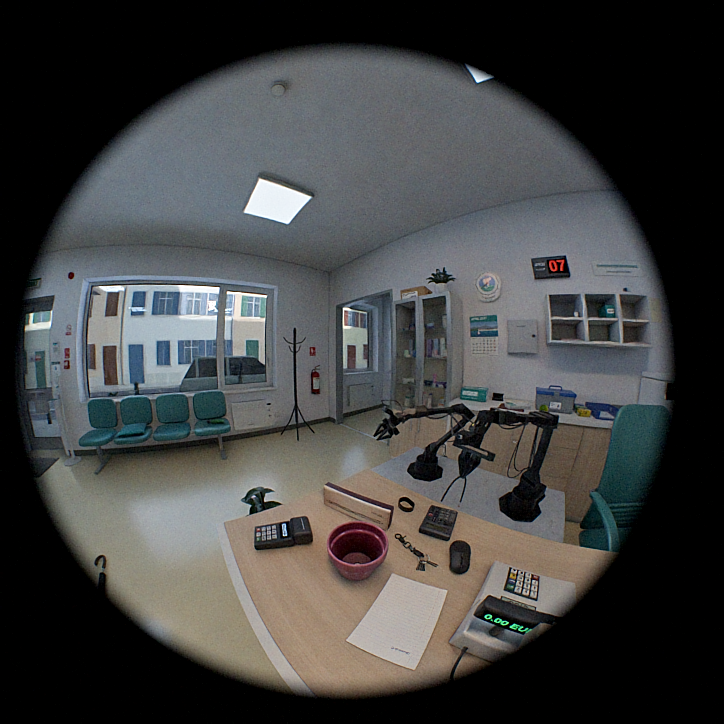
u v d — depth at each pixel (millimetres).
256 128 610
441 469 941
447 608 185
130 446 1566
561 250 868
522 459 1030
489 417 488
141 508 850
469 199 1280
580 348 893
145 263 1566
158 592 304
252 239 2178
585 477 590
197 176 884
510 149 532
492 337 1566
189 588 435
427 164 983
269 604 213
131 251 1373
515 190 921
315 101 466
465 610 164
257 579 276
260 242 2291
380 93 398
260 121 558
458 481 814
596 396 771
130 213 875
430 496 739
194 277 2108
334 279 3481
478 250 1531
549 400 967
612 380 644
